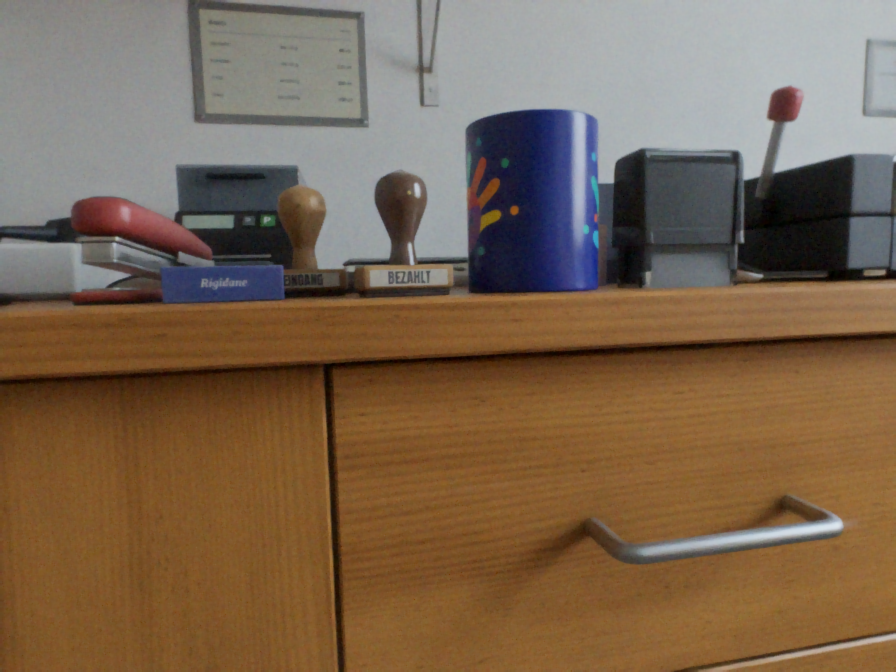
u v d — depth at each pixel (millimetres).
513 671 324
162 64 785
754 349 336
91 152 777
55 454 263
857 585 370
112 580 274
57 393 261
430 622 310
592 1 902
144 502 274
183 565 280
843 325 323
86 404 264
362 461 294
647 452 328
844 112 1017
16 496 262
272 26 806
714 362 331
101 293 295
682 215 365
